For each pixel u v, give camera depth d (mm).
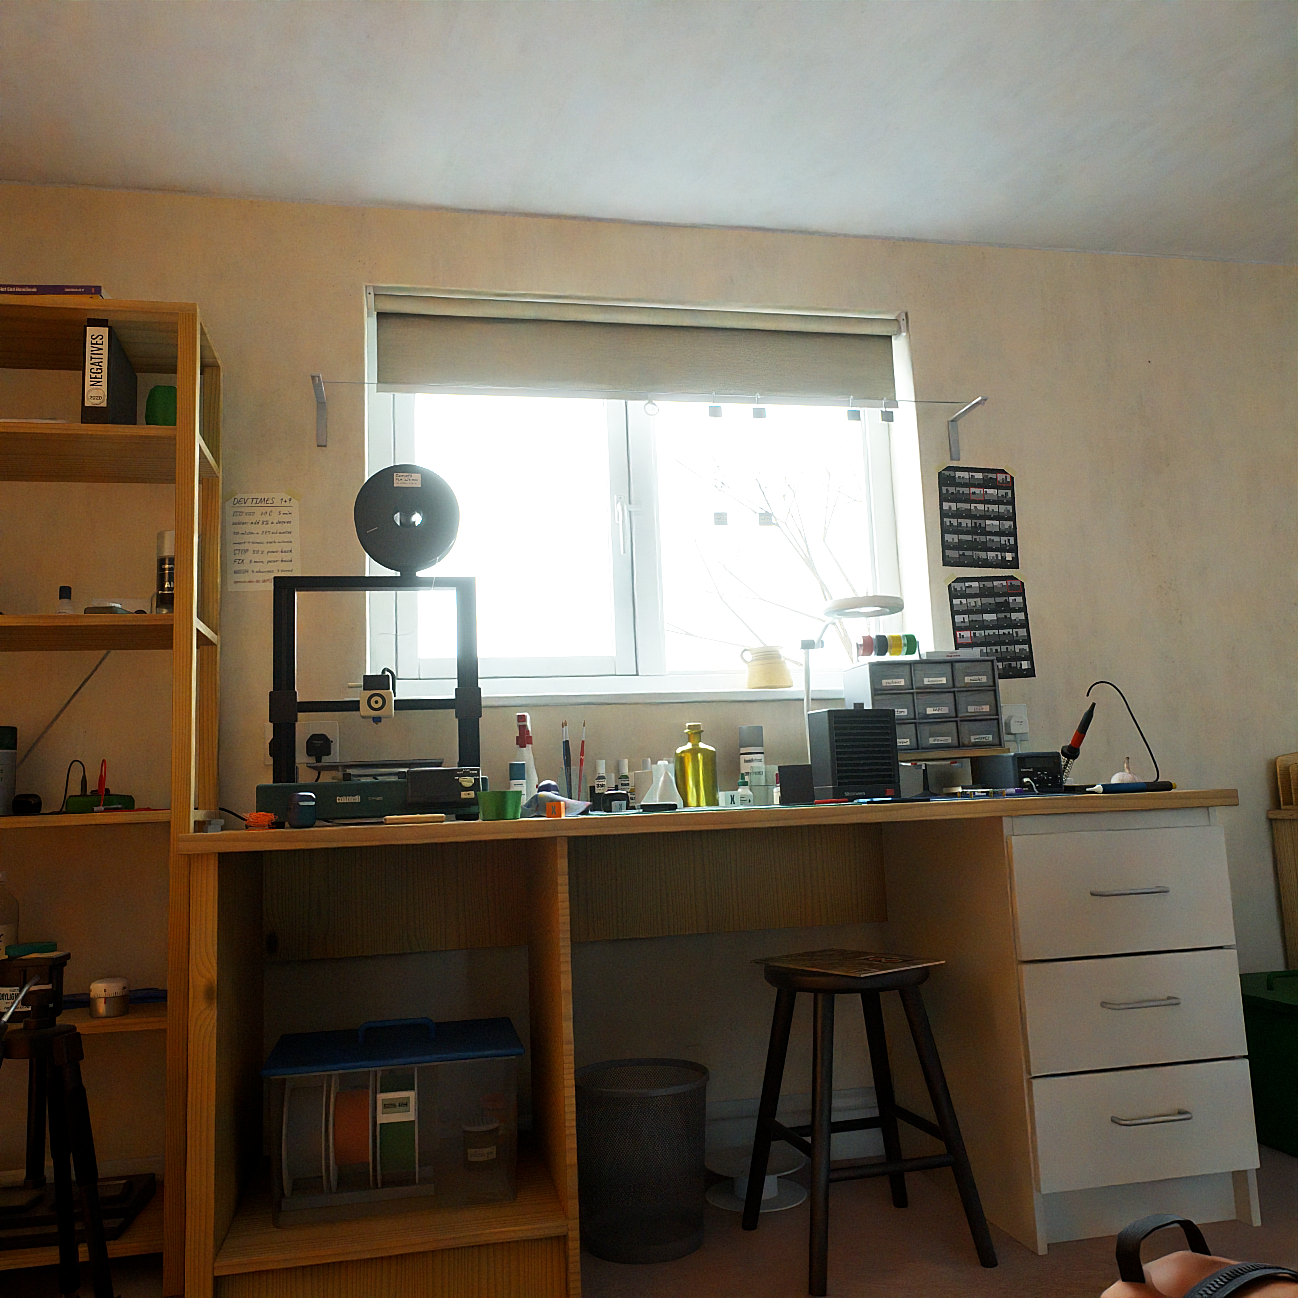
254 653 2397
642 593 2751
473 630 2232
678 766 2244
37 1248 1902
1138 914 2031
